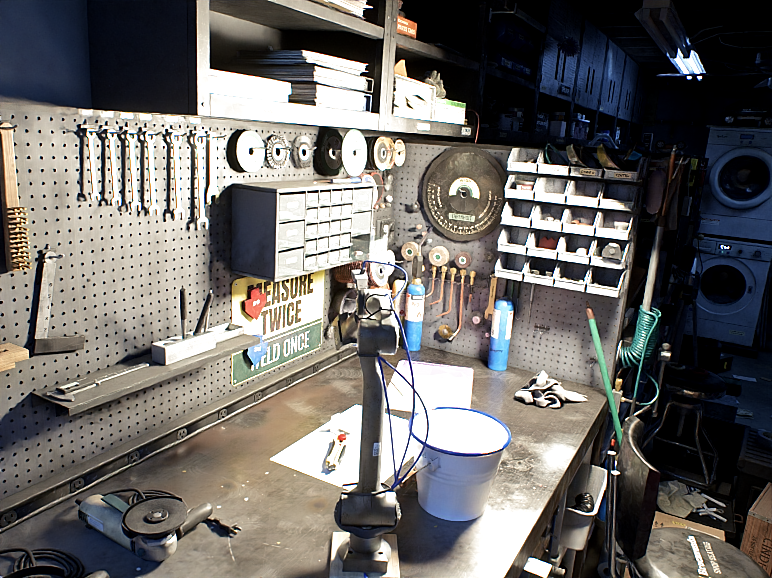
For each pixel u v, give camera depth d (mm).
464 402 2029
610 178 1975
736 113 5601
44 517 1317
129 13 1203
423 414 1511
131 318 1492
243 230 1712
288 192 1775
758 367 5502
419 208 2447
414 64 2365
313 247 1842
